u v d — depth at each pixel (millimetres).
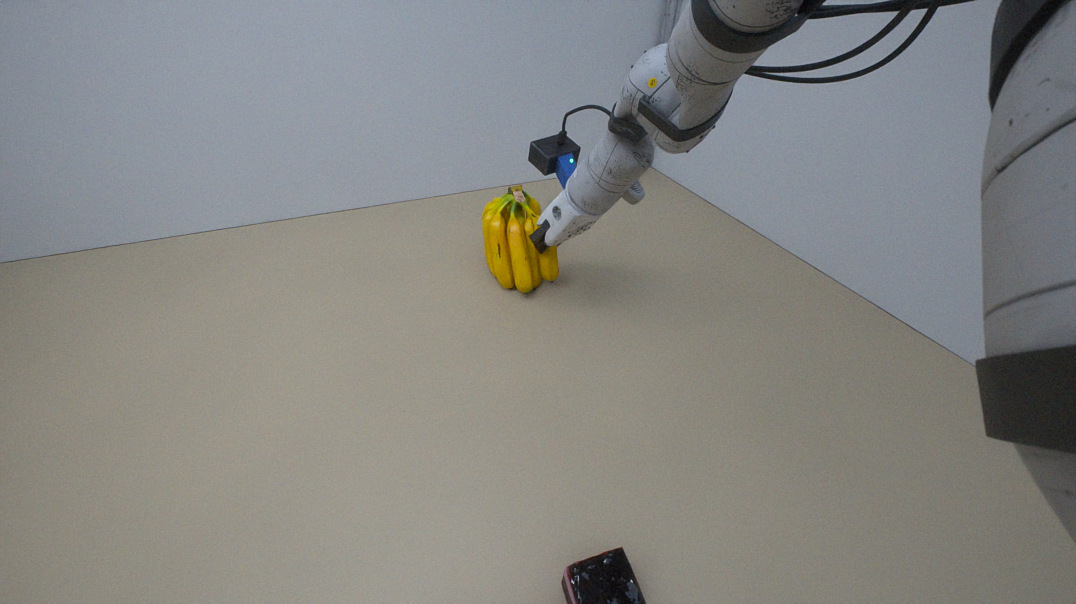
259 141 879
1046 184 70
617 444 501
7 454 502
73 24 682
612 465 479
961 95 537
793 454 487
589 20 950
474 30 884
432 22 849
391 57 864
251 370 607
